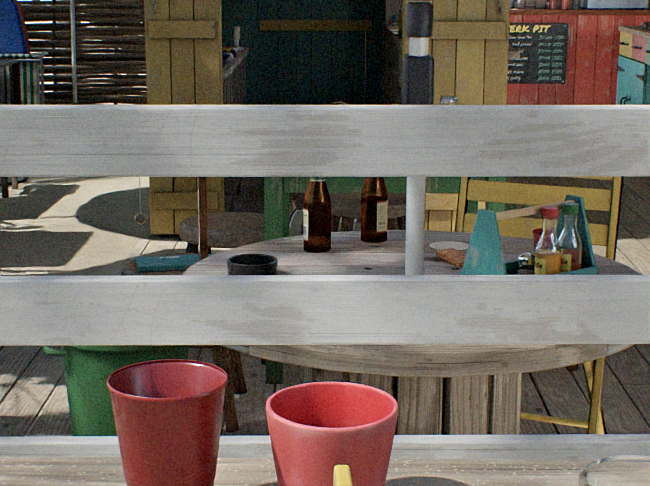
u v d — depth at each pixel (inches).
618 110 55.70
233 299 57.34
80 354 125.66
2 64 342.11
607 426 146.95
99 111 55.33
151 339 57.70
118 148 55.71
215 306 57.40
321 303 57.45
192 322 57.55
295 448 38.11
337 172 56.11
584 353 85.78
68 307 57.30
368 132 55.73
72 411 129.49
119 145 55.68
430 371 82.82
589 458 59.35
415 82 96.35
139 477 38.46
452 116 55.63
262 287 57.23
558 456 59.31
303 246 112.35
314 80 339.91
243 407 152.80
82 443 58.82
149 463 38.11
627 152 56.12
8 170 55.85
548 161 56.15
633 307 57.73
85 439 59.17
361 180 155.77
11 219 260.60
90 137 55.58
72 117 55.37
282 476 39.10
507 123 55.74
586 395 157.31
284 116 55.51
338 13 335.93
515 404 99.41
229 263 100.48
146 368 40.58
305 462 38.11
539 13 375.23
